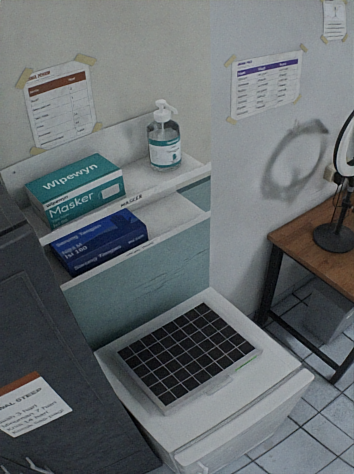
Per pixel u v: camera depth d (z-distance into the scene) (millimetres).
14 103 738
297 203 1732
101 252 979
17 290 453
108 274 1266
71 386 663
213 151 1204
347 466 1553
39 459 804
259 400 1121
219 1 845
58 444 799
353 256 1618
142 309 1511
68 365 616
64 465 922
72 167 883
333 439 1703
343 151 1228
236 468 1635
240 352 1185
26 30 634
